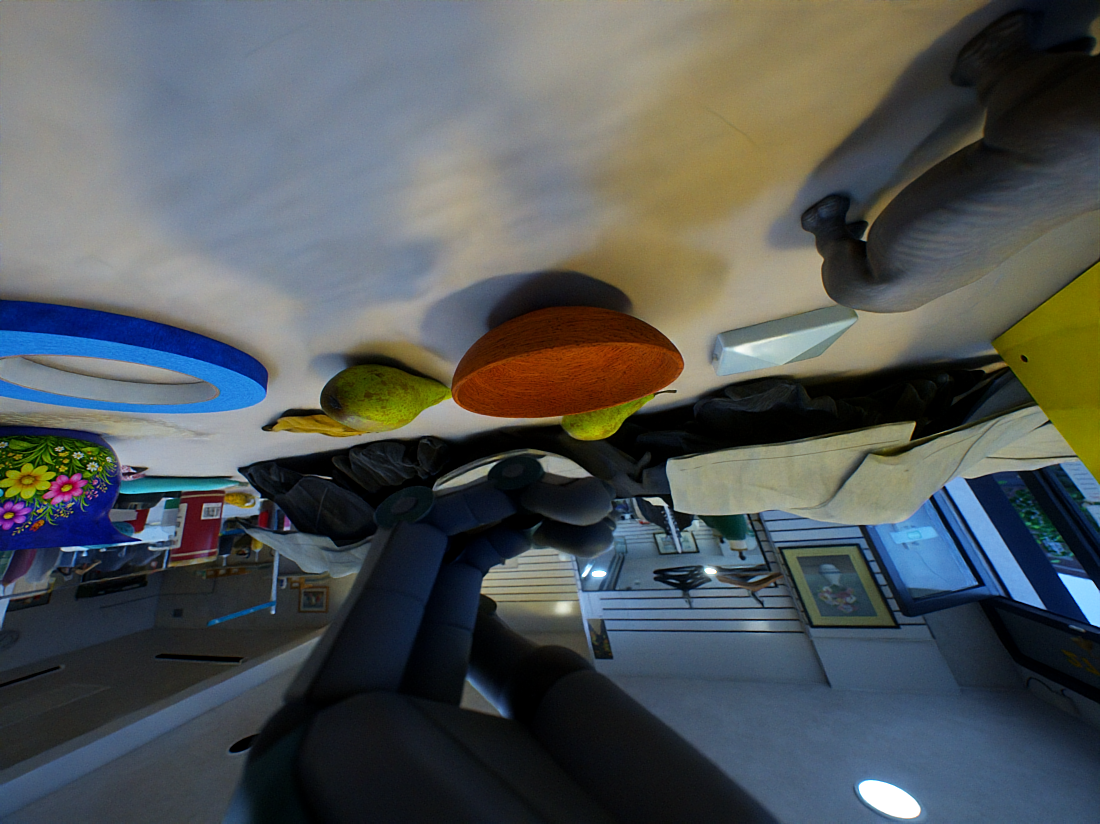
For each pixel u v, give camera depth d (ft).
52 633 15.480
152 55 0.230
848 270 0.391
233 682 10.026
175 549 2.580
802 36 0.256
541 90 0.273
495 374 0.715
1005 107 0.254
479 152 0.316
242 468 1.916
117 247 0.378
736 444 1.360
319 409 1.016
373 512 1.614
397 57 0.244
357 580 0.234
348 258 0.430
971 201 0.285
